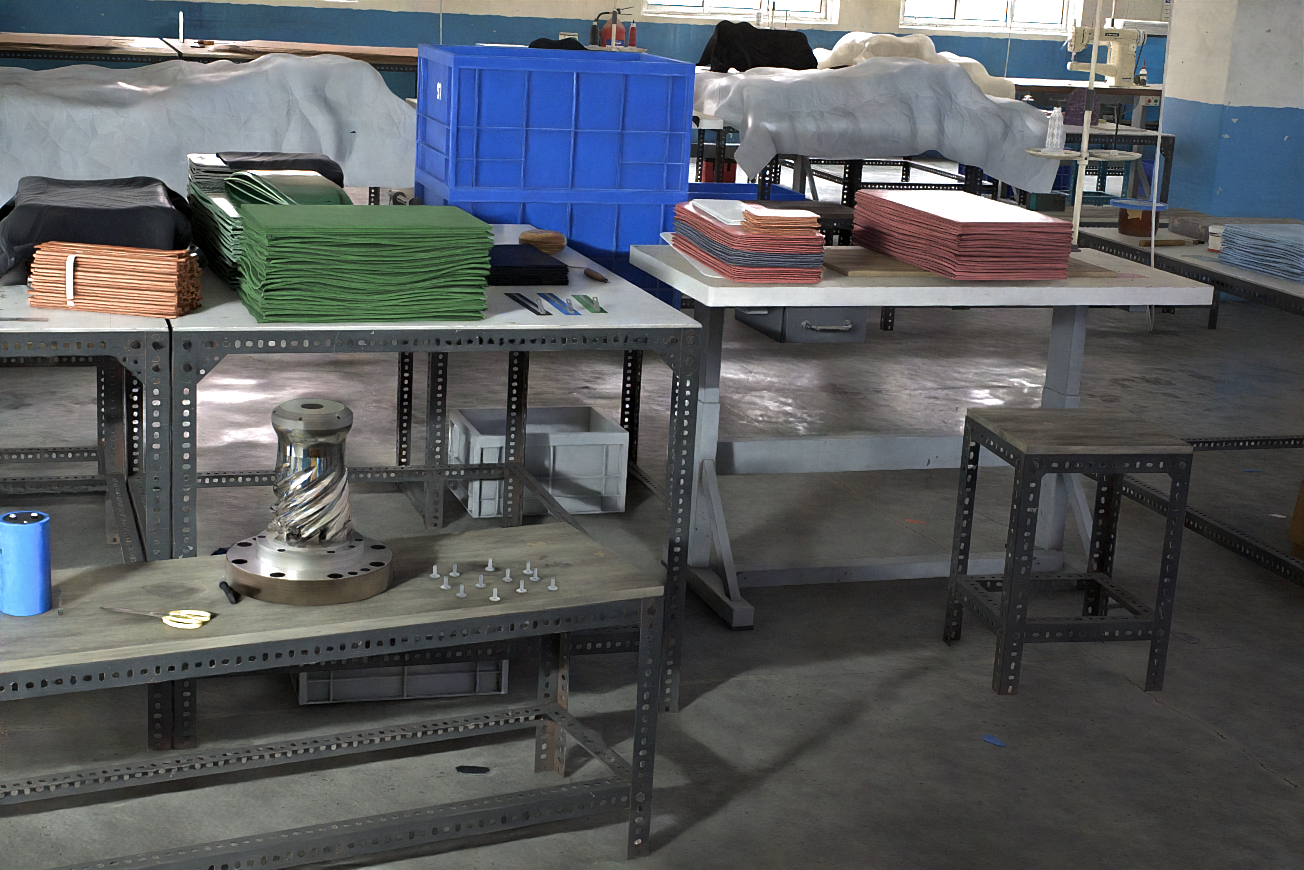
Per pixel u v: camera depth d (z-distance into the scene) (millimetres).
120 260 3330
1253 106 8685
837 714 3778
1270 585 4743
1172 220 5197
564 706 3391
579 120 4676
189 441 3313
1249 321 8398
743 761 3534
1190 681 4065
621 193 4741
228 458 5329
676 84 4729
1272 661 4214
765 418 6143
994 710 3845
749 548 4796
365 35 13115
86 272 3329
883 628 4279
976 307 7808
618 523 4940
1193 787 3534
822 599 4448
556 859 3115
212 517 4794
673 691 3726
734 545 4813
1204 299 4326
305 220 3369
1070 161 12043
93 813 3181
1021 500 3825
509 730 3611
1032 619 3932
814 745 3624
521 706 3727
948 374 6959
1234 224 4685
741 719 3726
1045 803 3430
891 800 3406
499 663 3751
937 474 5592
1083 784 3520
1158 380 7066
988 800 3429
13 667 2582
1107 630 3943
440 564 3072
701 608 4340
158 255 3343
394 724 3608
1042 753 3648
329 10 13000
